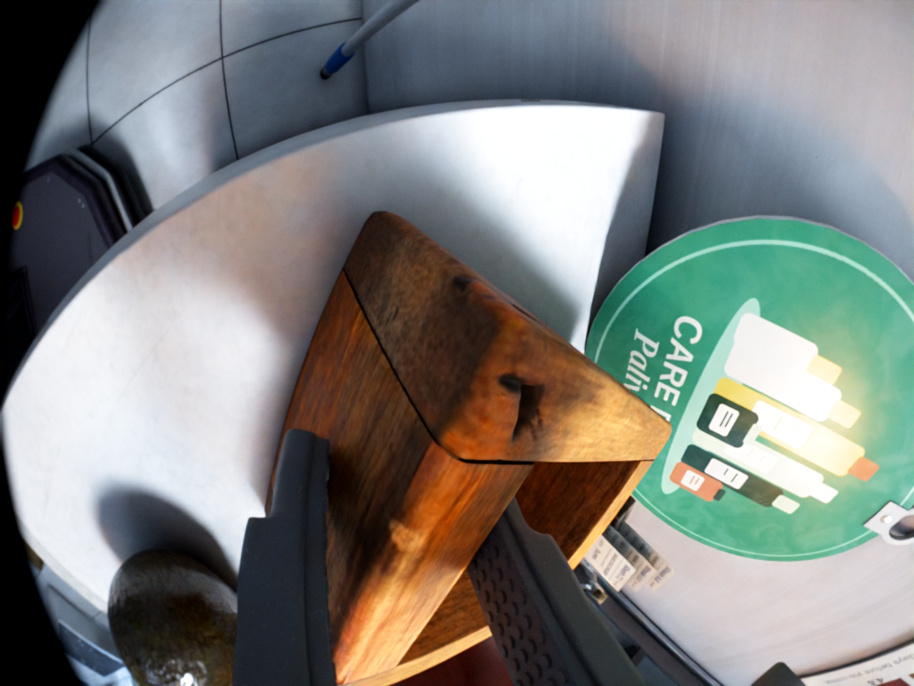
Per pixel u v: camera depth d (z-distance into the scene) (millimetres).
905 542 124
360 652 55
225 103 365
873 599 154
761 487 188
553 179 135
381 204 91
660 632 497
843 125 102
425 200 101
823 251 107
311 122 552
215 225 55
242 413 82
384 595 52
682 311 165
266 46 365
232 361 74
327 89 535
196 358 63
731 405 174
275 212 68
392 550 50
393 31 396
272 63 400
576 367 60
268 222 67
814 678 218
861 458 132
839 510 154
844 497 148
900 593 130
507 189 122
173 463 62
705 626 378
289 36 391
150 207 315
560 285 174
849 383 122
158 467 57
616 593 558
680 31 141
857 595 168
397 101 485
